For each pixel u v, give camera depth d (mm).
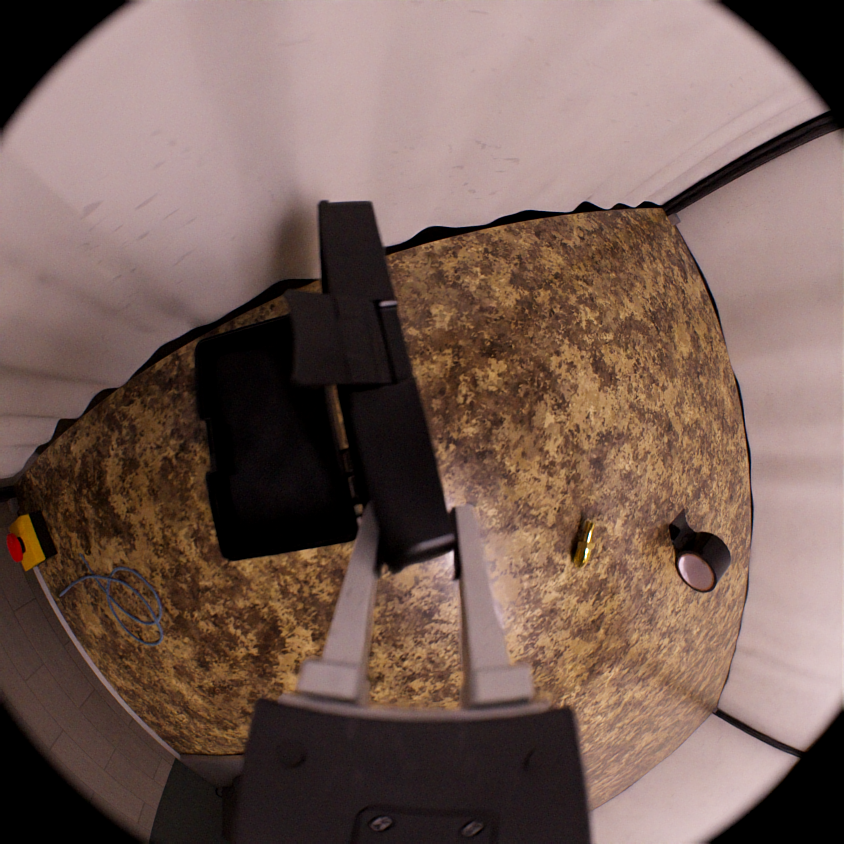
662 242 441
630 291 412
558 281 384
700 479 441
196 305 251
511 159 236
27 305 89
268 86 86
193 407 296
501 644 79
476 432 356
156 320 236
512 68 125
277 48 64
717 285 448
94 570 250
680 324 437
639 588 408
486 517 356
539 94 149
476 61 111
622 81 126
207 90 73
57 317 126
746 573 509
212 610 289
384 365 123
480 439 356
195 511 292
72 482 250
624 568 399
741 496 483
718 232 377
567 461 379
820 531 286
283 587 309
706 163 279
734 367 472
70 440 252
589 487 385
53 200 54
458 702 345
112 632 247
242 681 289
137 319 214
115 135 57
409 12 68
